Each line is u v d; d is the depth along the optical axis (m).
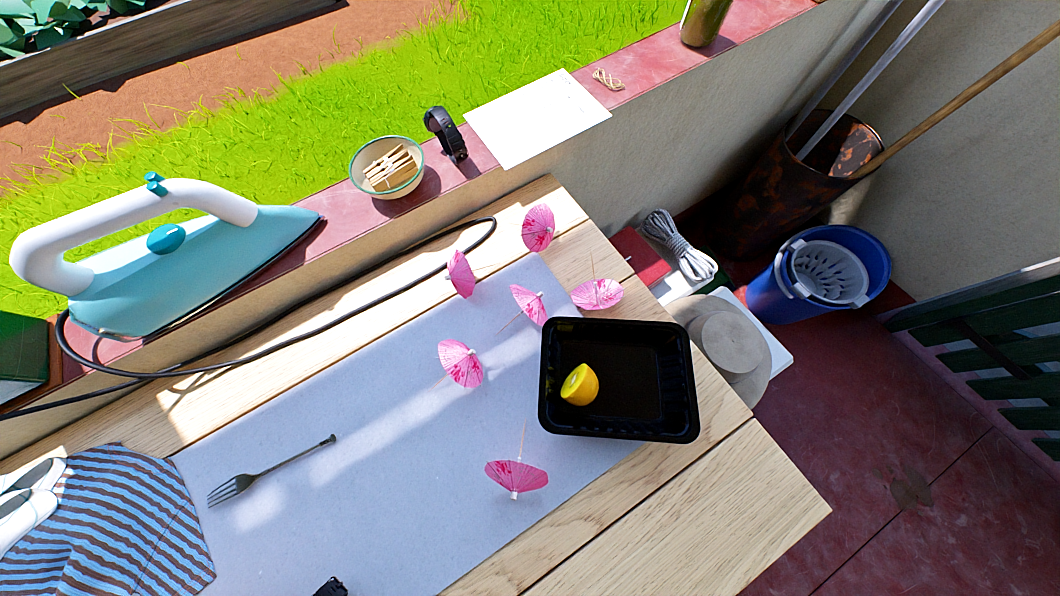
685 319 0.888
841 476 1.046
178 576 0.379
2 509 0.416
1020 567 0.941
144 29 1.959
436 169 0.516
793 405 1.133
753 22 0.618
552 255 0.524
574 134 0.527
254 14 2.152
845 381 1.155
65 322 0.443
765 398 1.146
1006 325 0.931
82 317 0.369
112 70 2.019
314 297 0.509
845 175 1.018
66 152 1.653
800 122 0.965
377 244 0.511
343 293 0.516
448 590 0.367
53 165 1.726
